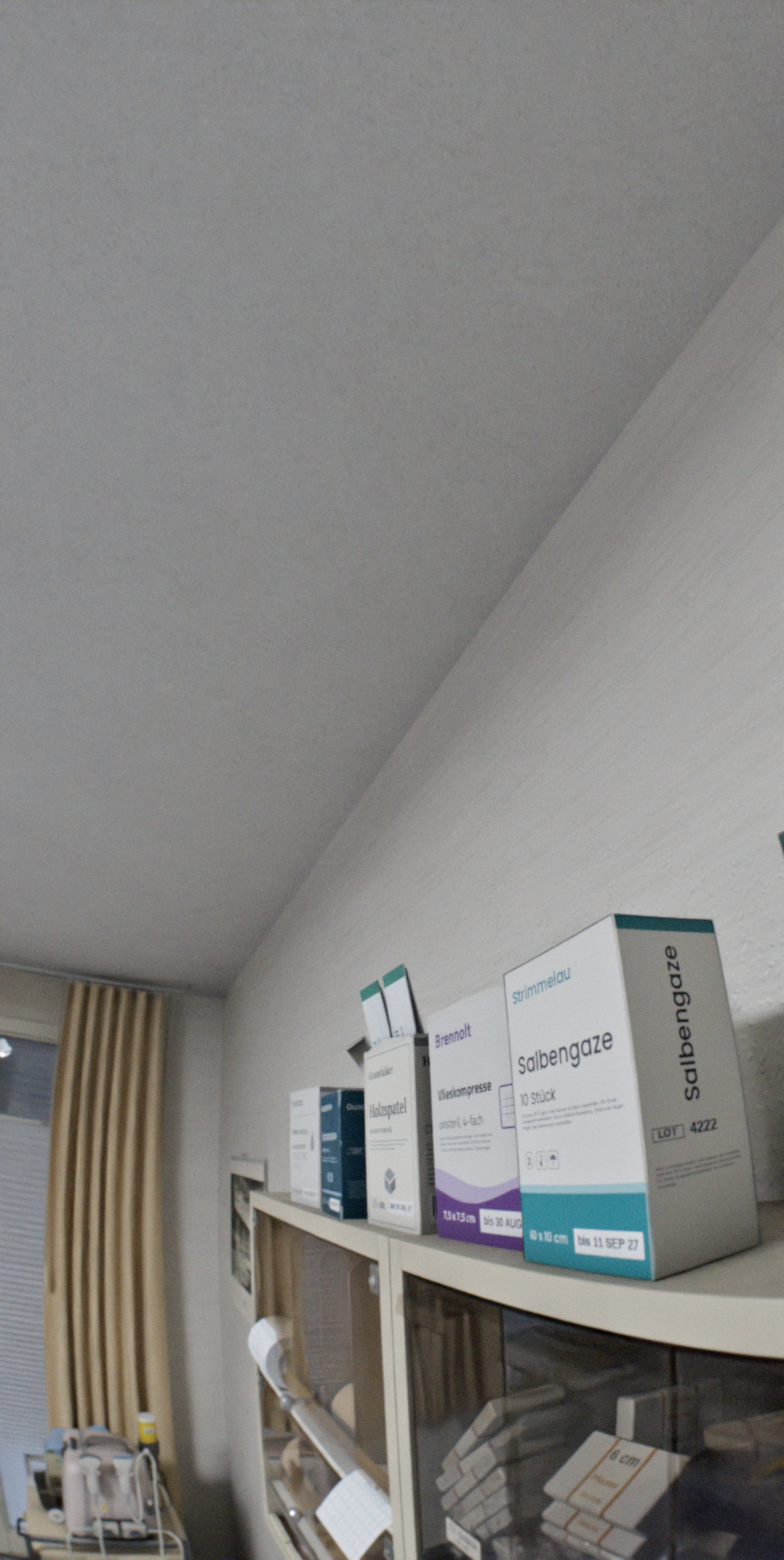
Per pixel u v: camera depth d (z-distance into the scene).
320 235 0.430
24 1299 1.657
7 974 2.268
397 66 0.307
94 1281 1.648
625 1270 0.199
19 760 1.054
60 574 0.721
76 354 0.492
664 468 0.534
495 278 0.470
